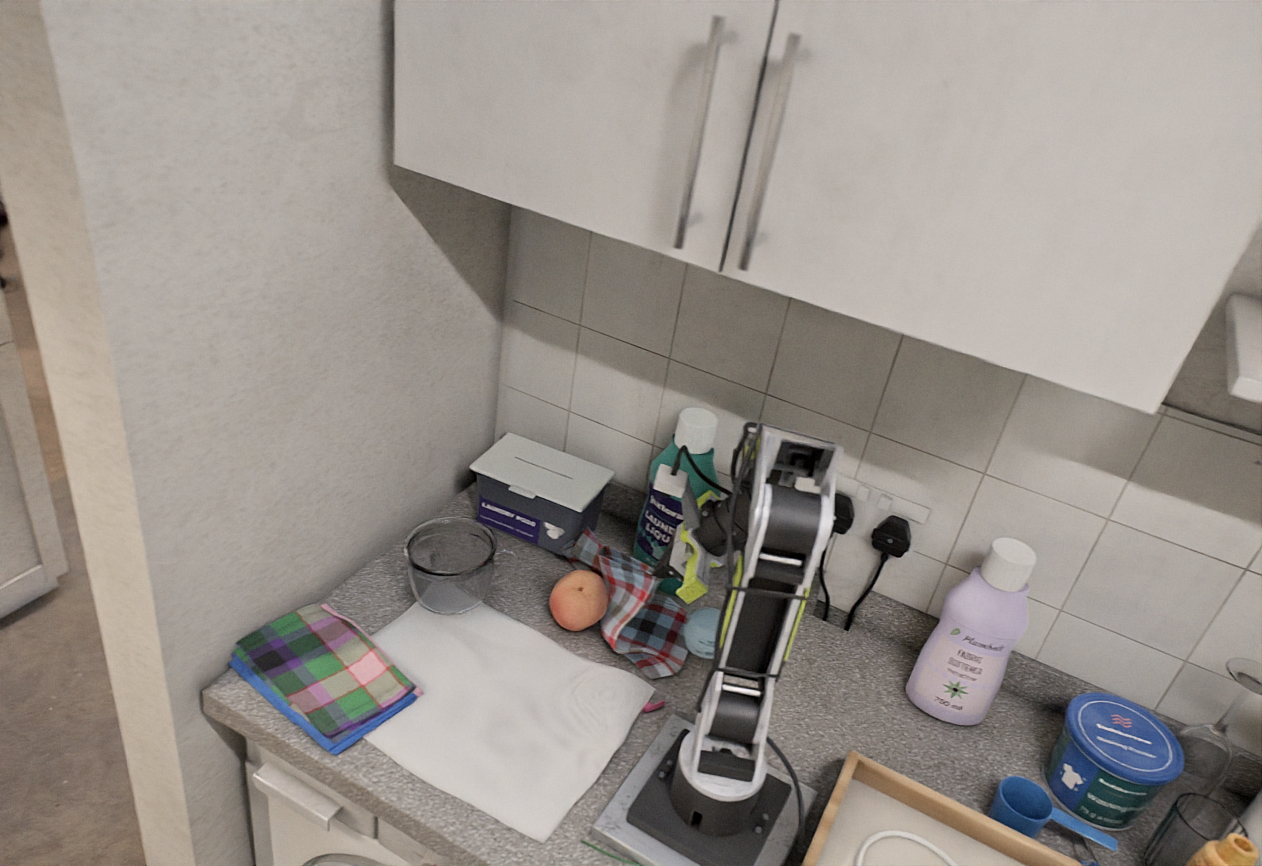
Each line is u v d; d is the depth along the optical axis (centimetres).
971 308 83.1
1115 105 71.8
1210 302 74.4
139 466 95.3
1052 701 129.8
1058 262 78.2
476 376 147.4
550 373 147.8
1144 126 71.6
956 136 77.8
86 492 100.4
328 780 108.6
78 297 86.1
